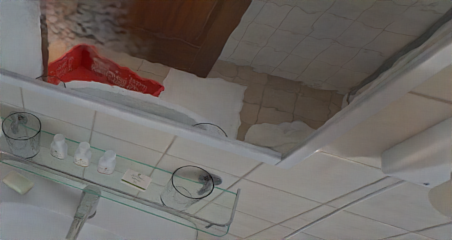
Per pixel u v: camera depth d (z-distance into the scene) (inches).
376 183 21.80
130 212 36.59
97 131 28.21
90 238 39.13
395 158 17.52
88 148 25.52
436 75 14.60
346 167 21.47
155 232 35.60
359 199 21.62
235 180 27.28
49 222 39.48
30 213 38.77
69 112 27.20
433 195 15.74
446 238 24.19
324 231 29.34
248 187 27.51
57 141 25.77
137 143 27.63
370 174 21.25
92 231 37.38
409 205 22.51
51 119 29.13
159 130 25.03
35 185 37.75
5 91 27.85
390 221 24.76
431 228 23.82
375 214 24.67
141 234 35.44
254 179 26.22
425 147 16.03
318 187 24.27
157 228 35.82
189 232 35.73
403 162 17.03
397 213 23.68
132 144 28.05
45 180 38.09
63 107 26.87
